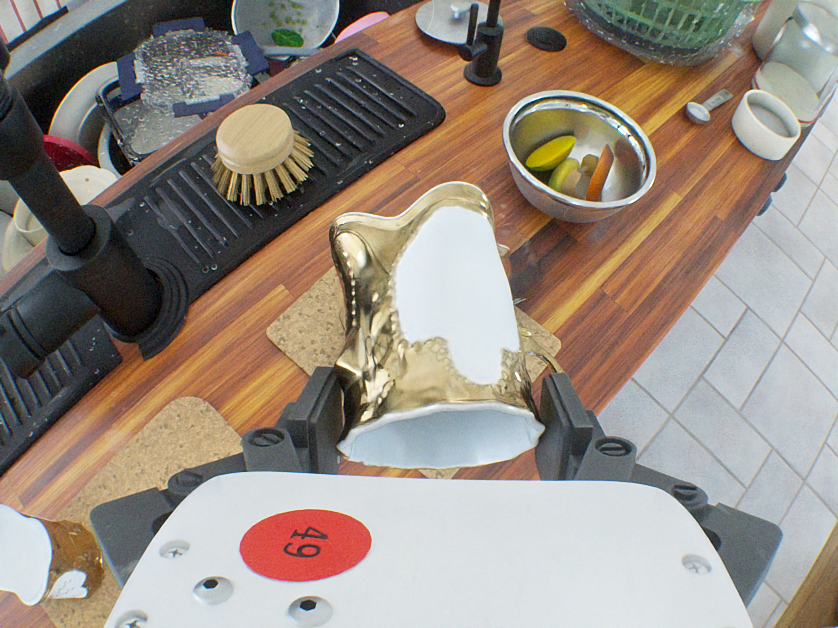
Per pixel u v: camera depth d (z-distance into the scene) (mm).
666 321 424
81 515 327
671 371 1407
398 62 529
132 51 725
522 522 89
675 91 546
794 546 1210
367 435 181
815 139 1887
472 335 156
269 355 393
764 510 1254
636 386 1384
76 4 1447
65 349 380
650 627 63
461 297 161
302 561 76
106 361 379
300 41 810
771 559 98
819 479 1292
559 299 426
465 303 161
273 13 799
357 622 64
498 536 85
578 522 89
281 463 122
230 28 844
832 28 433
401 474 365
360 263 176
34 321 302
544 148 466
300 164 447
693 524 89
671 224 465
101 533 100
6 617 286
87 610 298
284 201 446
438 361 151
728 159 509
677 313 428
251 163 410
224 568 74
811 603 1137
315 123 484
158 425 361
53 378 369
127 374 379
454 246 169
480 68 506
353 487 102
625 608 67
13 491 330
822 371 1435
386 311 162
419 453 192
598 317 422
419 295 160
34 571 248
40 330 305
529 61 543
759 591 1160
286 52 711
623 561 78
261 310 407
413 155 476
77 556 285
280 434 137
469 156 479
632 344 414
